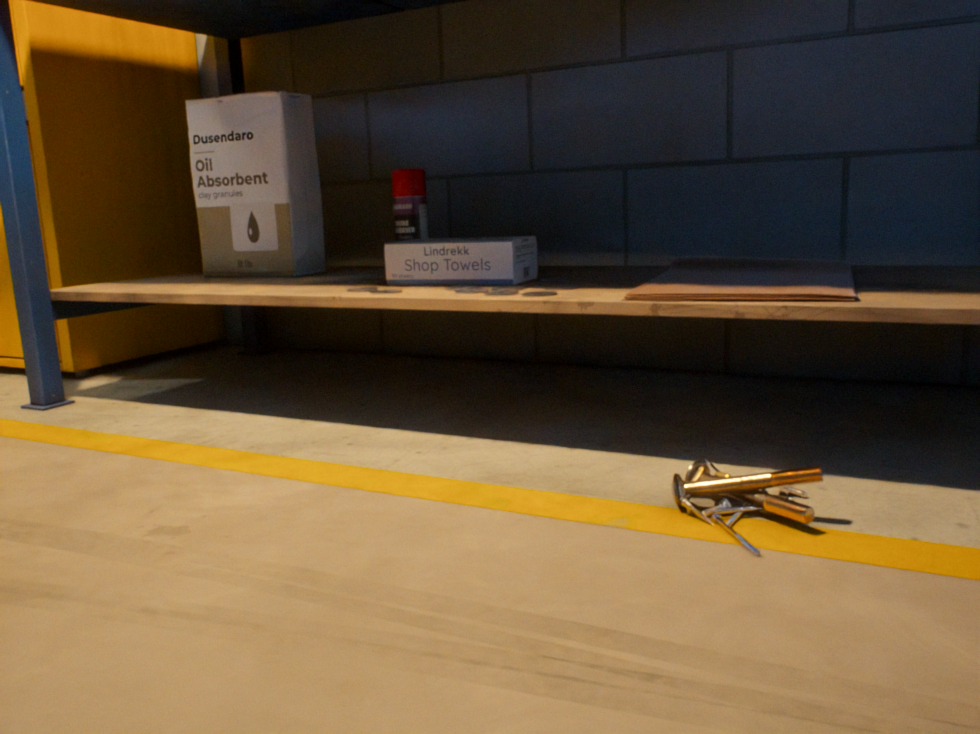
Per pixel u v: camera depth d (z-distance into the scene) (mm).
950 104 1395
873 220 1481
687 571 803
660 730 567
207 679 652
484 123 1789
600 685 622
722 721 573
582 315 1770
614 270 1519
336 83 1942
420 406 1497
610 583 785
